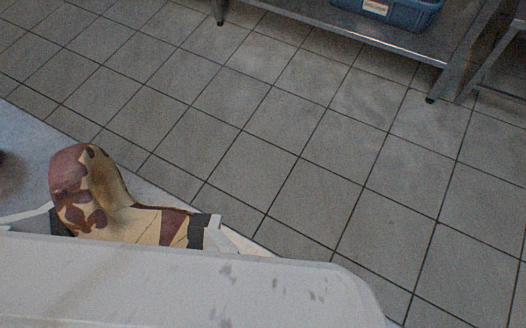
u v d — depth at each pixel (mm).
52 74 1689
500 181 1284
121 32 1821
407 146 1380
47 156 371
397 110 1474
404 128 1425
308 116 1480
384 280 1129
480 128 1405
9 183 357
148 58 1711
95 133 1493
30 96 1623
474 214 1225
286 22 1794
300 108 1504
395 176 1316
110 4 1948
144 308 86
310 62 1640
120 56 1729
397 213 1242
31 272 93
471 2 1442
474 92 1500
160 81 1629
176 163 1396
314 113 1487
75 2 1974
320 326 87
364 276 1139
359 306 92
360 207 1260
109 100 1586
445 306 1081
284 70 1623
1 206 344
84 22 1880
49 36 1836
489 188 1272
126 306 86
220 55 1695
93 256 104
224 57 1687
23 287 88
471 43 1162
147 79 1639
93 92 1615
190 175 1364
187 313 86
